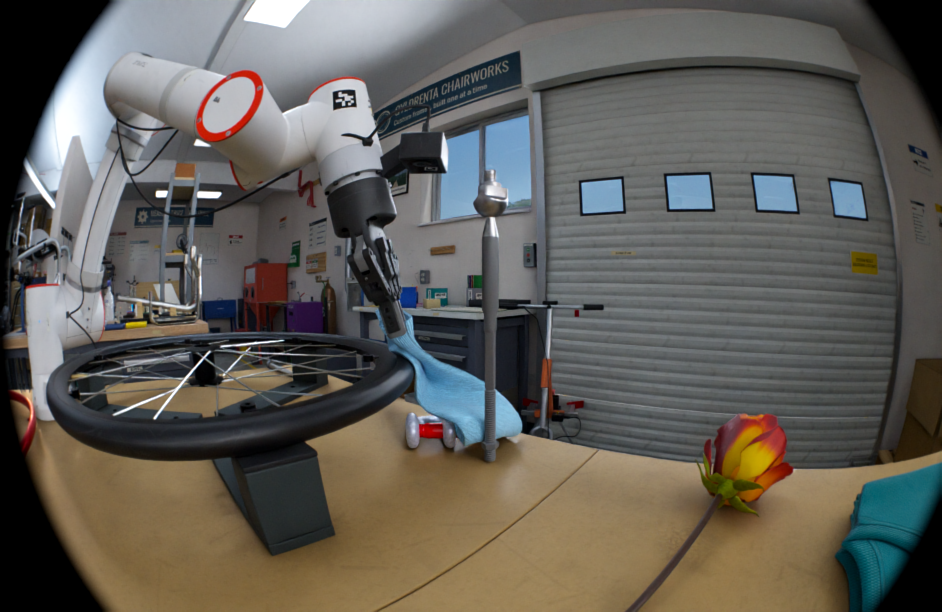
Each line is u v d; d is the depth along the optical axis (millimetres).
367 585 179
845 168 1172
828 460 1274
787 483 240
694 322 1901
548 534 249
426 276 3141
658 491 295
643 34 1723
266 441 203
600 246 2239
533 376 2619
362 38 2340
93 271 325
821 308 1388
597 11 2048
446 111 2992
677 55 1624
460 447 426
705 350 1857
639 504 278
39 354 150
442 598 175
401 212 3366
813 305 1425
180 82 220
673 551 201
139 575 82
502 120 2821
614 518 262
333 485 310
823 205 1330
